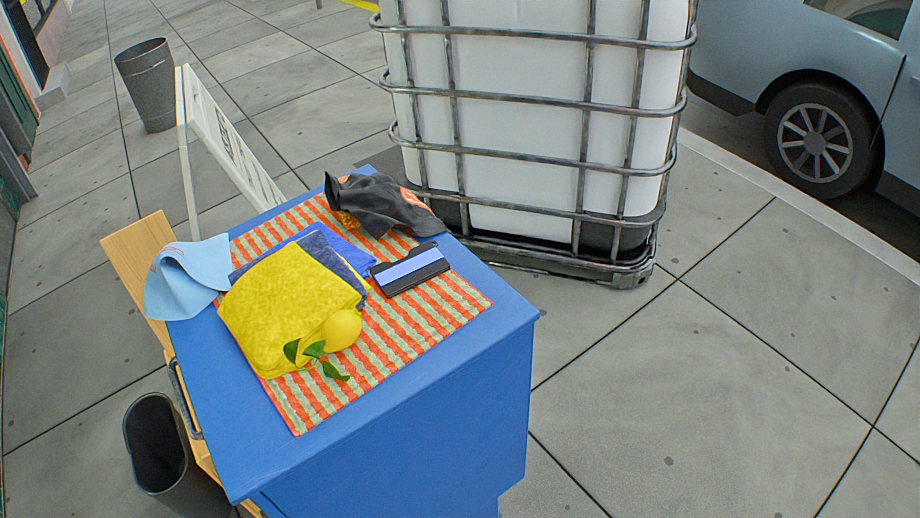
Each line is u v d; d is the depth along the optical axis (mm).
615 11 1258
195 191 2692
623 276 1841
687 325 1758
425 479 675
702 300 1835
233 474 460
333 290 582
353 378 532
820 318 1703
